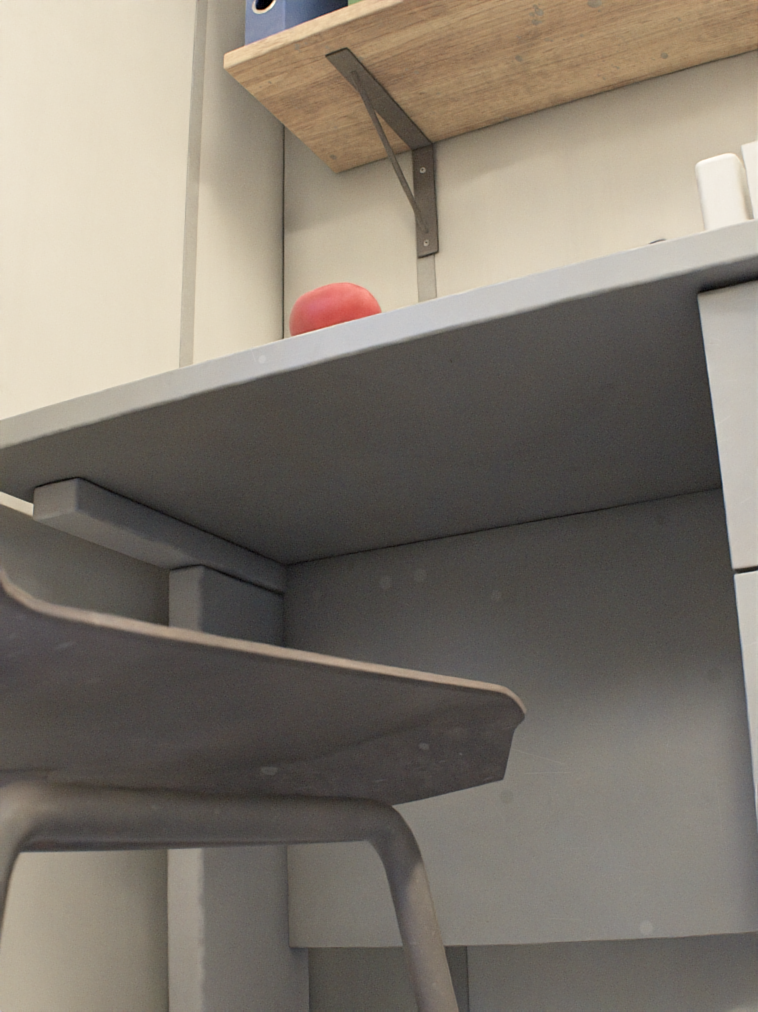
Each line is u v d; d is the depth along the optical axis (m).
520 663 1.110
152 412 0.868
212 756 0.590
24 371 1.104
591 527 1.111
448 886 1.085
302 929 1.141
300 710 0.501
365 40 1.319
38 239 1.150
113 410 0.875
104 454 0.944
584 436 0.939
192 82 1.449
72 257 1.193
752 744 0.627
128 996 1.075
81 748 0.505
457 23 1.295
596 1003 1.153
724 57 1.350
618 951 1.157
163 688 0.414
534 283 0.739
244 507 1.078
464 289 1.441
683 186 1.340
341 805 0.508
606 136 1.404
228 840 0.444
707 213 0.868
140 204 1.313
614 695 1.060
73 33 1.246
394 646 1.174
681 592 1.056
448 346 0.782
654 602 1.065
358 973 1.278
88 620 0.352
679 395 0.866
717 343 0.694
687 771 1.012
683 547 1.066
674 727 1.028
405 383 0.835
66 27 1.237
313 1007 1.292
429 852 1.102
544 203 1.420
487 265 1.434
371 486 1.035
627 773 1.036
